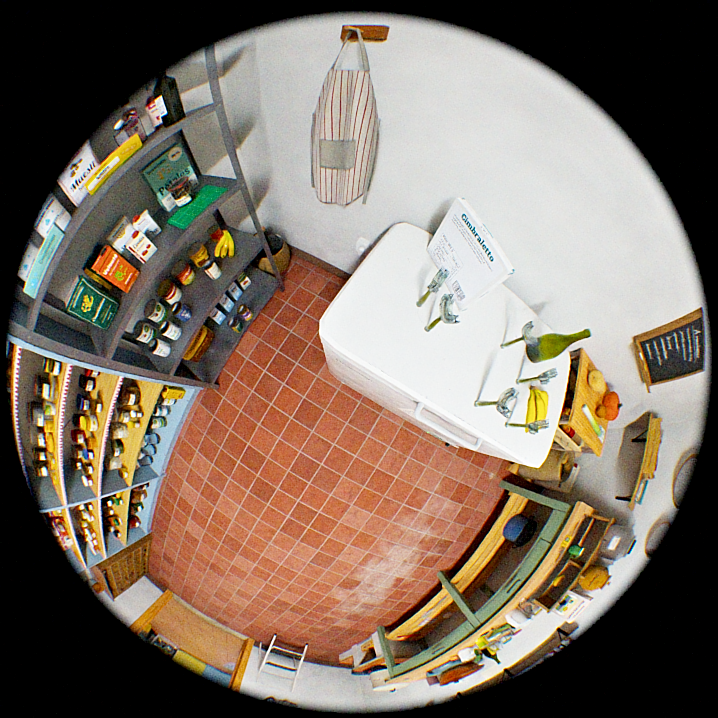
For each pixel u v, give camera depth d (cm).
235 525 116.9
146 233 45.8
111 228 32.0
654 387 35.5
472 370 64.3
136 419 82.3
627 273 28.4
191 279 89.5
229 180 58.2
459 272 59.7
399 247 70.2
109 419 53.5
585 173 18.0
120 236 37.3
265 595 102.2
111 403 54.0
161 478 112.4
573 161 18.1
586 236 35.0
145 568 70.2
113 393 54.5
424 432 145.0
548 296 68.2
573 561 44.8
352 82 24.4
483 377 64.3
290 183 87.6
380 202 79.2
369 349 62.1
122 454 75.2
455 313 67.4
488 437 61.0
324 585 112.4
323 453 136.0
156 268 49.0
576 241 39.8
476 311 68.7
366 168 60.6
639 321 33.1
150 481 95.2
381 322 64.0
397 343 63.3
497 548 112.3
